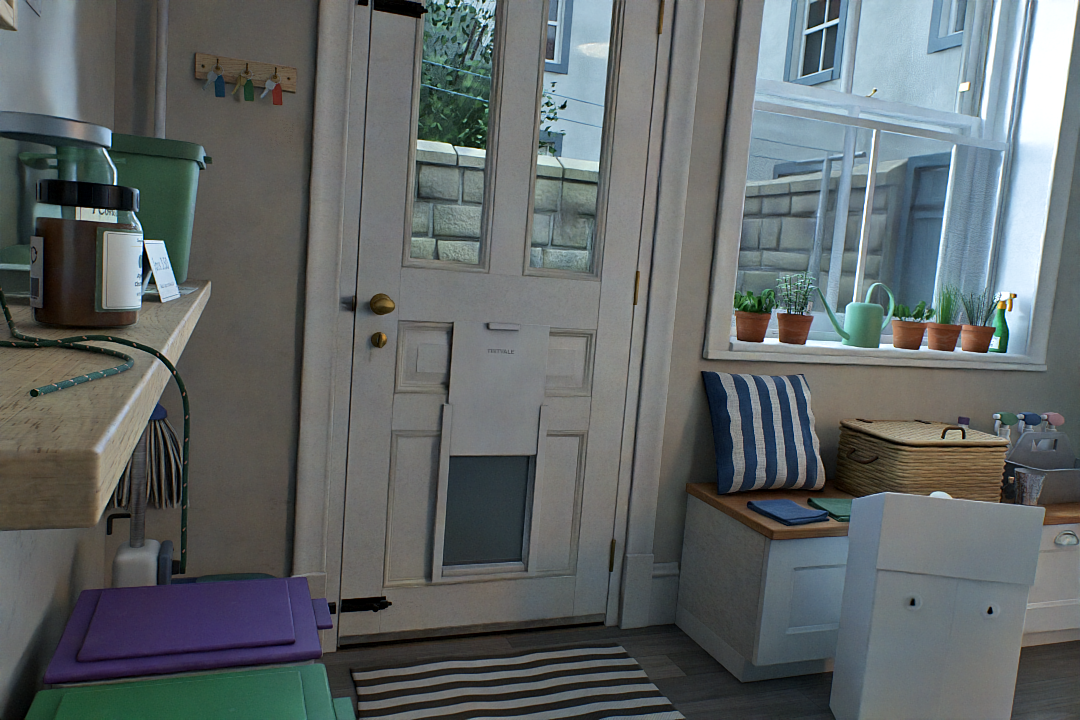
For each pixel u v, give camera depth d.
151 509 2.023
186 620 1.291
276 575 2.150
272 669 1.179
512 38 2.185
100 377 0.380
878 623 1.887
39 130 0.676
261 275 2.041
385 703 1.987
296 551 2.136
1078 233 3.004
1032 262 2.969
